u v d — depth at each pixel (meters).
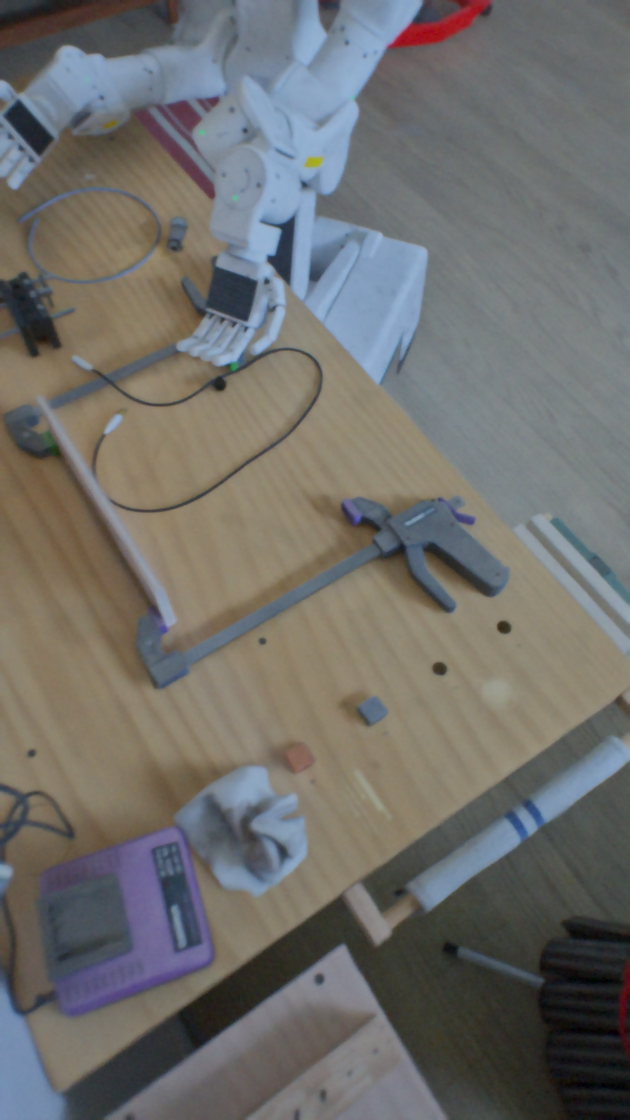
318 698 0.892
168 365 1.147
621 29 3.254
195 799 0.802
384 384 2.266
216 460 1.061
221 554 0.987
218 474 1.049
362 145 2.843
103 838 0.815
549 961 1.399
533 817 0.834
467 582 0.968
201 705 0.887
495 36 3.222
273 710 0.885
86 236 1.290
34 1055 0.717
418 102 2.981
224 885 0.788
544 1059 1.441
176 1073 0.712
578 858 1.617
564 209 2.666
